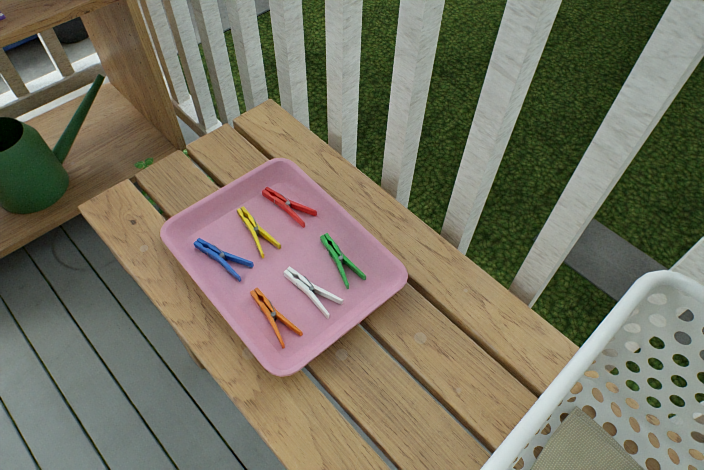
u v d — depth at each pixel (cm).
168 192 69.6
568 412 53.9
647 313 44.7
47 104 145.4
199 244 63.3
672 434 53.0
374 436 52.3
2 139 110.9
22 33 83.6
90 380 101.3
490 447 52.7
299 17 72.3
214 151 74.0
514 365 56.9
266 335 57.9
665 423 50.5
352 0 60.3
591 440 51.6
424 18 51.9
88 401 99.0
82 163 119.9
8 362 103.0
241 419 97.7
